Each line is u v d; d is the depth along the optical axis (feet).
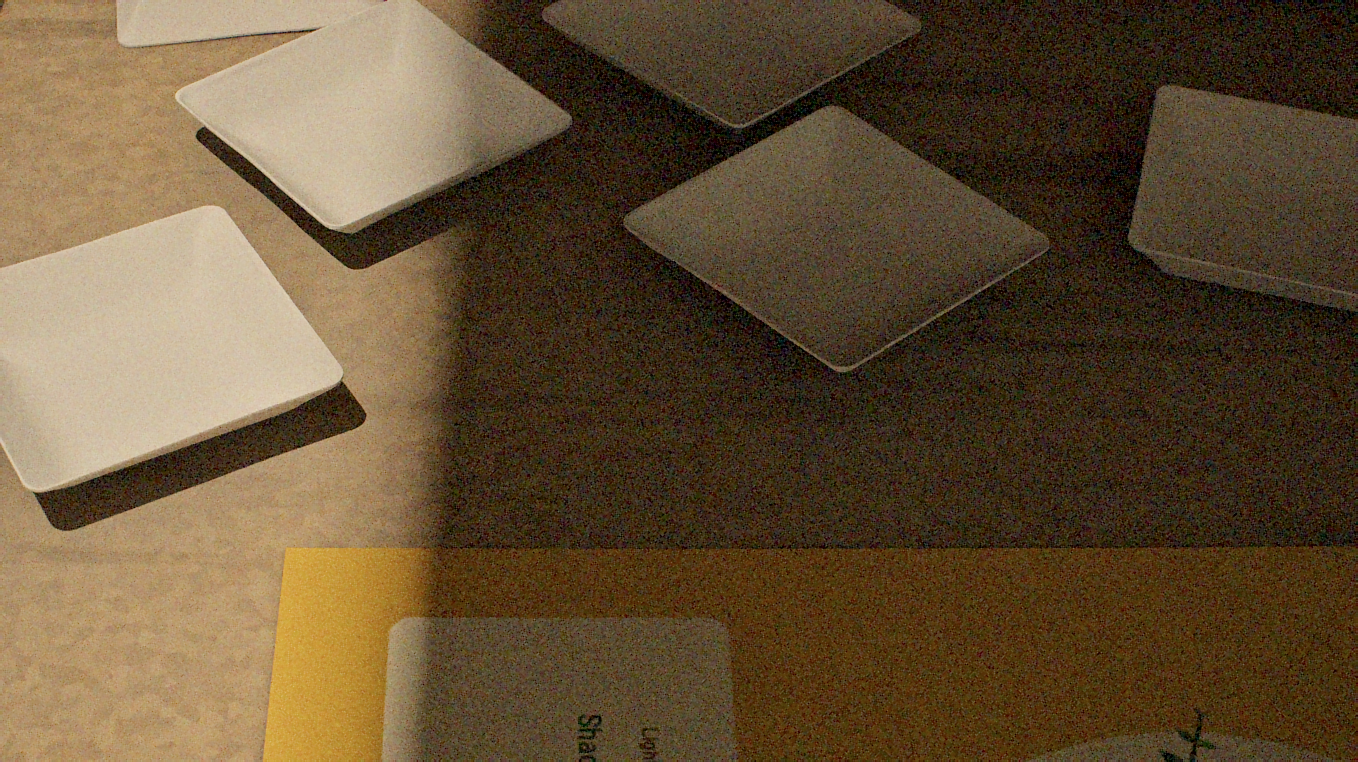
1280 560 1.461
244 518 1.456
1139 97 1.838
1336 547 1.472
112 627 1.384
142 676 1.357
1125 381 1.585
